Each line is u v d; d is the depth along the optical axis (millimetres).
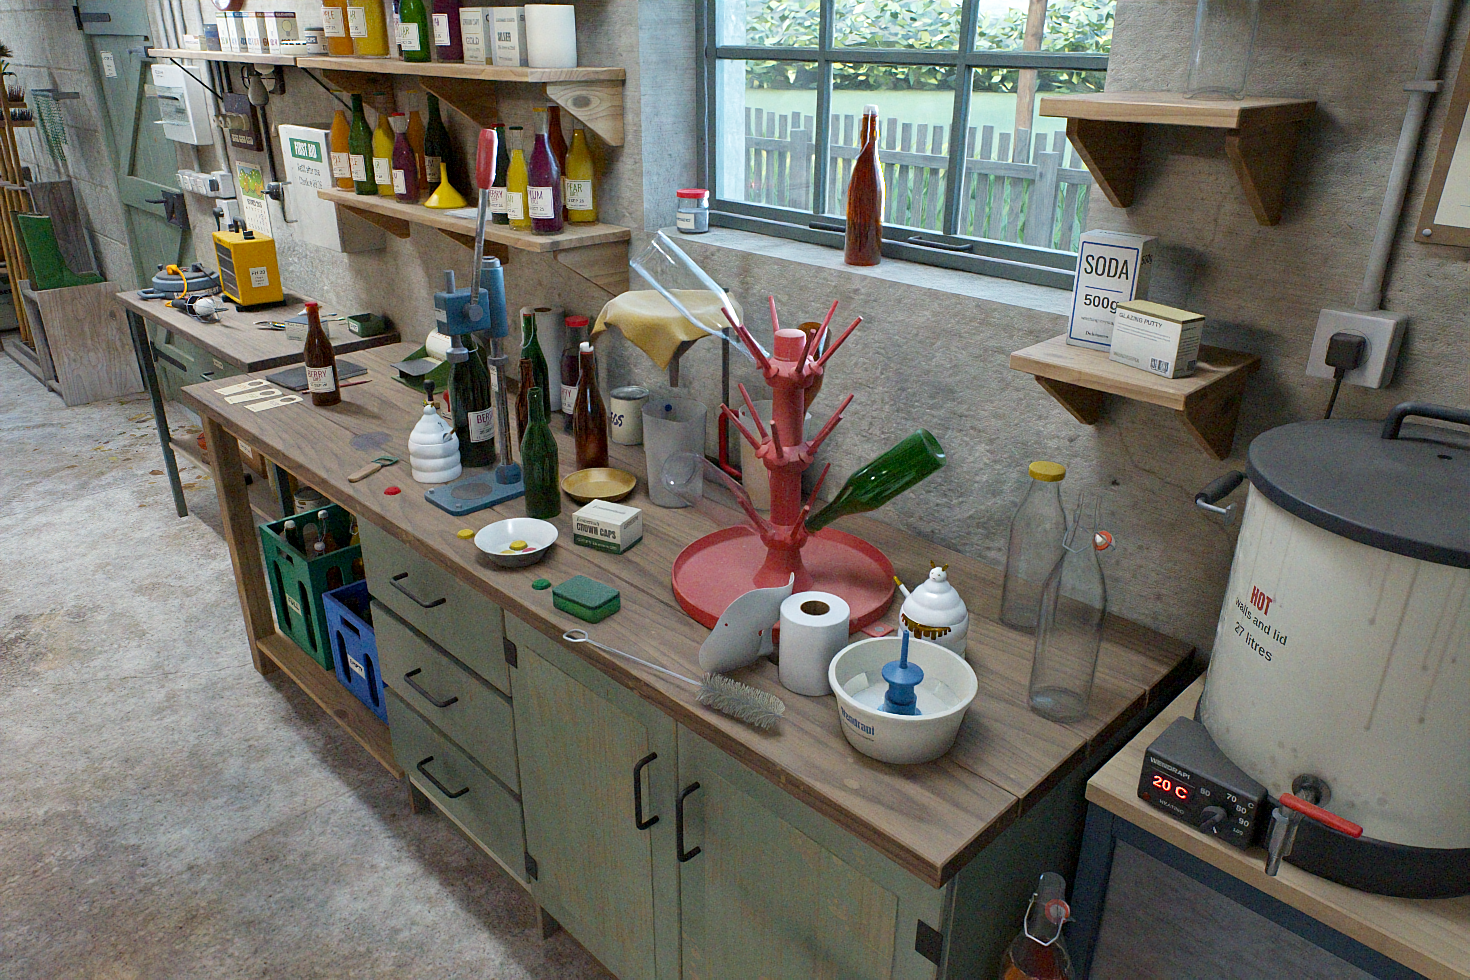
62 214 5152
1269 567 1108
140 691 2893
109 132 4616
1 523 3860
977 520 1808
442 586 1924
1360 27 1212
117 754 2643
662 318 1788
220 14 3110
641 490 2080
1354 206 1268
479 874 2278
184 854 2325
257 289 3337
